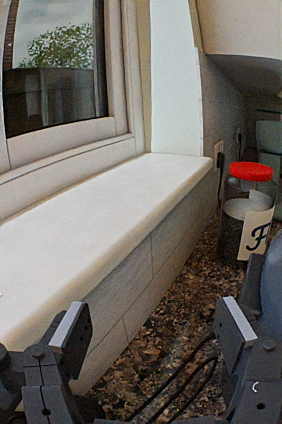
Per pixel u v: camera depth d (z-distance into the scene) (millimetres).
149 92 567
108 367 297
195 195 548
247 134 2053
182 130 567
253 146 2067
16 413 106
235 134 1183
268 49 412
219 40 473
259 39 410
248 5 363
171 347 337
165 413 208
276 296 148
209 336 339
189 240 564
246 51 450
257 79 826
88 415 144
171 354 322
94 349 257
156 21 459
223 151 845
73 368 66
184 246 533
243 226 465
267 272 180
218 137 728
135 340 357
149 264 369
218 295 445
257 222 450
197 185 552
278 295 146
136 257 324
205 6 431
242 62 550
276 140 653
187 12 407
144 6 447
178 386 257
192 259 574
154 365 303
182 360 307
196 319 392
